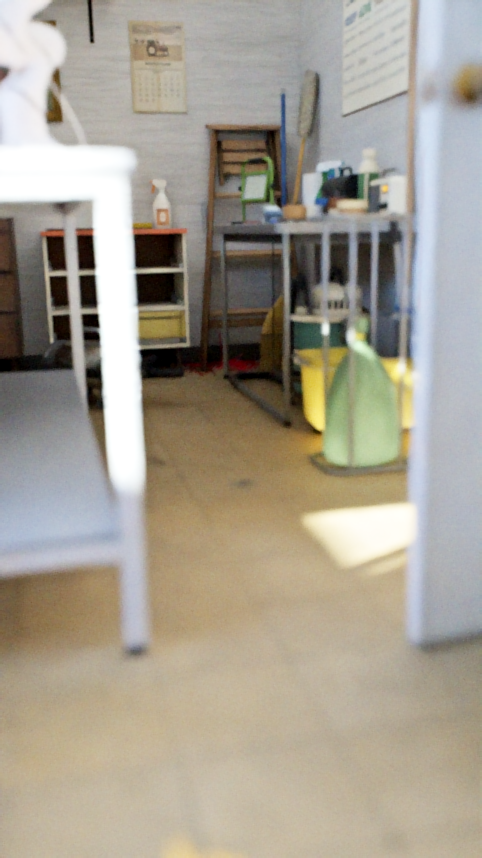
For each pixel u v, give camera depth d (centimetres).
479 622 149.9
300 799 109.4
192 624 158.4
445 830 103.4
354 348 253.8
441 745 120.1
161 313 420.0
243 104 440.4
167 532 206.9
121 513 140.3
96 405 360.6
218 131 440.6
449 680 137.2
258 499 230.7
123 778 114.4
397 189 304.2
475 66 124.8
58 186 126.3
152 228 444.1
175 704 131.9
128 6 417.1
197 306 459.1
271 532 205.4
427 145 128.2
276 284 466.5
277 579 177.9
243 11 430.0
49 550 138.8
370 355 253.5
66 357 358.9
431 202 128.7
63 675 141.2
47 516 150.8
